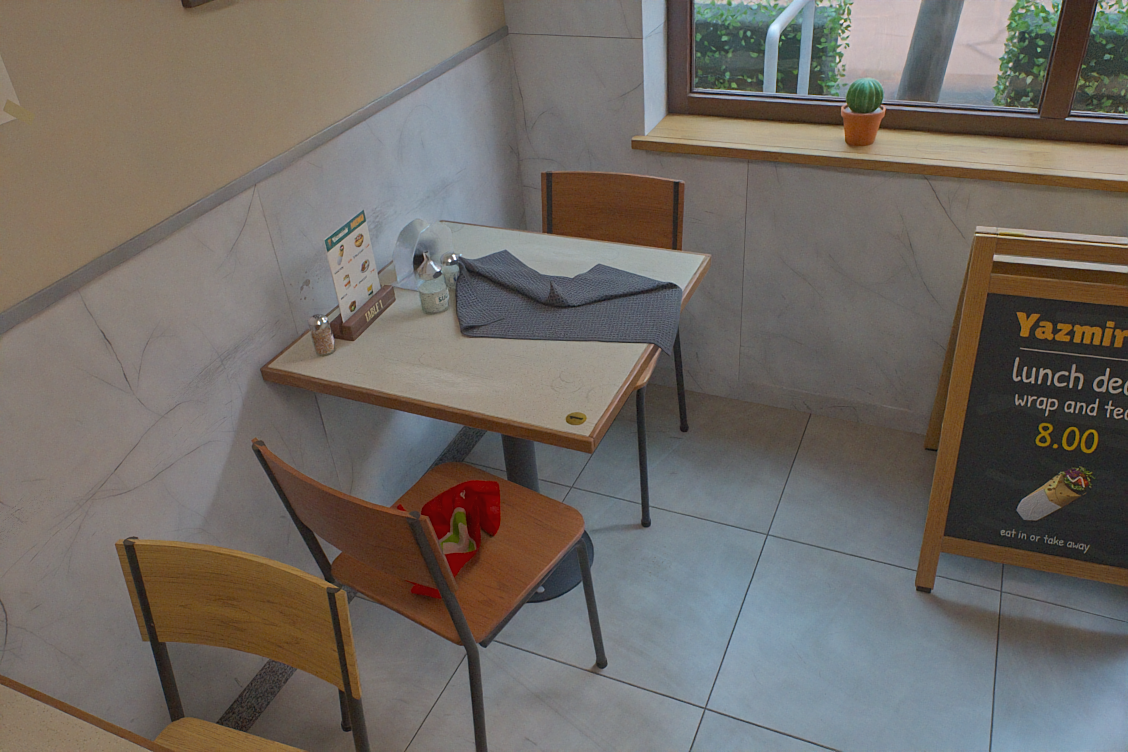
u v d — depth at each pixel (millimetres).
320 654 1318
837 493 2478
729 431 2733
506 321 1887
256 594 1328
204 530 1770
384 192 2118
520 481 2173
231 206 1685
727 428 2746
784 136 2422
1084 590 2145
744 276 2619
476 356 1791
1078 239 1878
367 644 2168
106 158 1425
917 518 2378
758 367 2772
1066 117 2231
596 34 2404
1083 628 2057
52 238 1364
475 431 2746
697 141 2438
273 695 2055
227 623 1380
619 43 2392
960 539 2105
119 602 1607
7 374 1337
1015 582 2180
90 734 1136
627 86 2448
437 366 1771
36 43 1288
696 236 2612
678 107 2622
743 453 2645
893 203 2327
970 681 1965
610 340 1798
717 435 2722
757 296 2638
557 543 1769
